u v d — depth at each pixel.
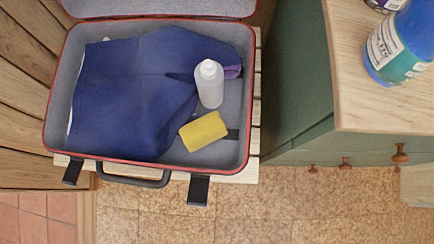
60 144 0.556
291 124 0.485
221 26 0.555
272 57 0.716
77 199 1.007
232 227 0.987
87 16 0.541
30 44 0.536
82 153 0.507
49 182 0.672
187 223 0.992
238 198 1.009
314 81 0.358
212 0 0.543
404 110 0.249
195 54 0.544
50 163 0.682
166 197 1.011
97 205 1.004
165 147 0.562
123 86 0.570
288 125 0.509
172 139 0.536
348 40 0.264
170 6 0.540
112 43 0.577
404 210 0.981
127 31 0.589
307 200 1.003
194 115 0.587
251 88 0.510
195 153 0.572
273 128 0.667
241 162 0.499
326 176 1.020
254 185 1.018
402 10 0.177
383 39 0.207
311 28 0.366
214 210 1.001
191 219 0.995
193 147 0.534
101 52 0.576
